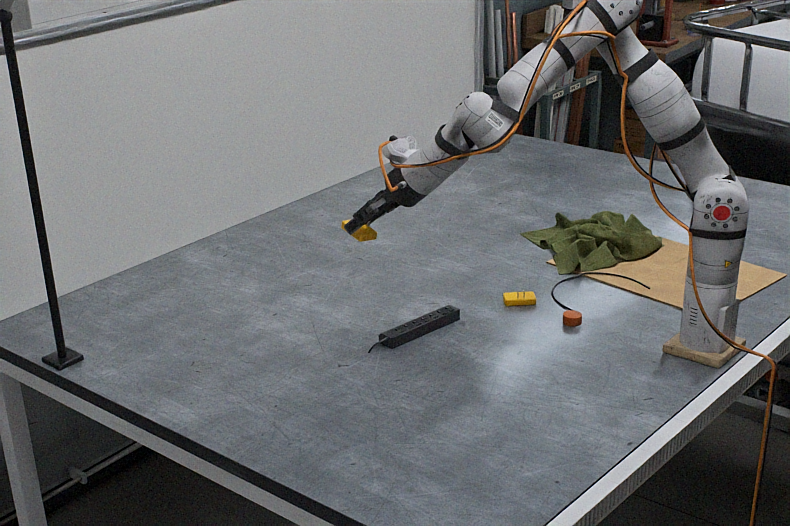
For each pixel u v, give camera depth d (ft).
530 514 5.714
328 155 10.191
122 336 7.747
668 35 14.247
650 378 6.896
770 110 10.668
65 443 10.652
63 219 8.232
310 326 7.753
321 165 10.157
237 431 6.562
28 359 7.503
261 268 8.696
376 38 10.246
